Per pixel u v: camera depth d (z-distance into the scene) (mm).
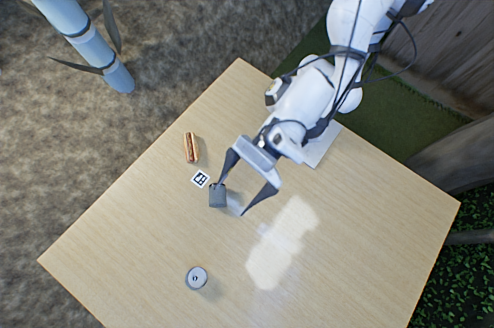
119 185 1059
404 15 593
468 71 1891
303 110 477
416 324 1425
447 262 1524
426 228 1068
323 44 2351
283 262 992
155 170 1089
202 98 1222
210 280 957
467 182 1572
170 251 983
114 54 1397
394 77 2255
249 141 484
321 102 478
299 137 504
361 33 515
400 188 1122
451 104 2160
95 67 1375
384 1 491
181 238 1002
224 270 971
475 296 1226
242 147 486
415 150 2028
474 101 2029
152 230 1006
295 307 942
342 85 577
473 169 1467
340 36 529
